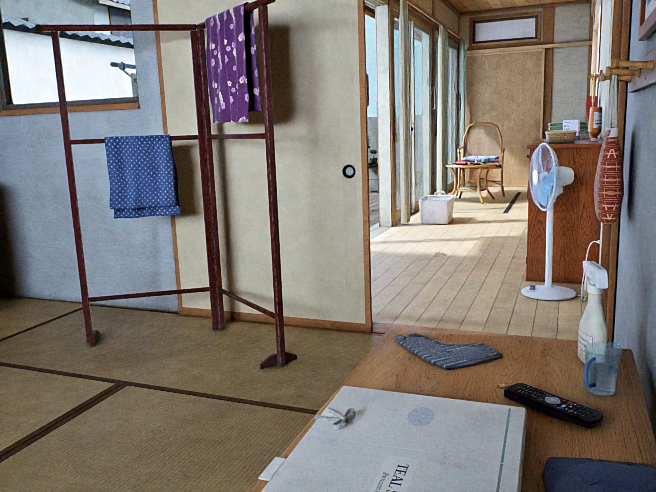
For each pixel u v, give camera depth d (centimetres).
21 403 229.0
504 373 139.0
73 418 215.5
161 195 288.4
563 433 111.7
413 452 98.2
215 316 304.4
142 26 273.8
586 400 124.3
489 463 94.3
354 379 138.8
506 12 853.6
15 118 354.8
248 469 179.1
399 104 568.7
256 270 308.4
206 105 283.6
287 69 281.8
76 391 237.9
